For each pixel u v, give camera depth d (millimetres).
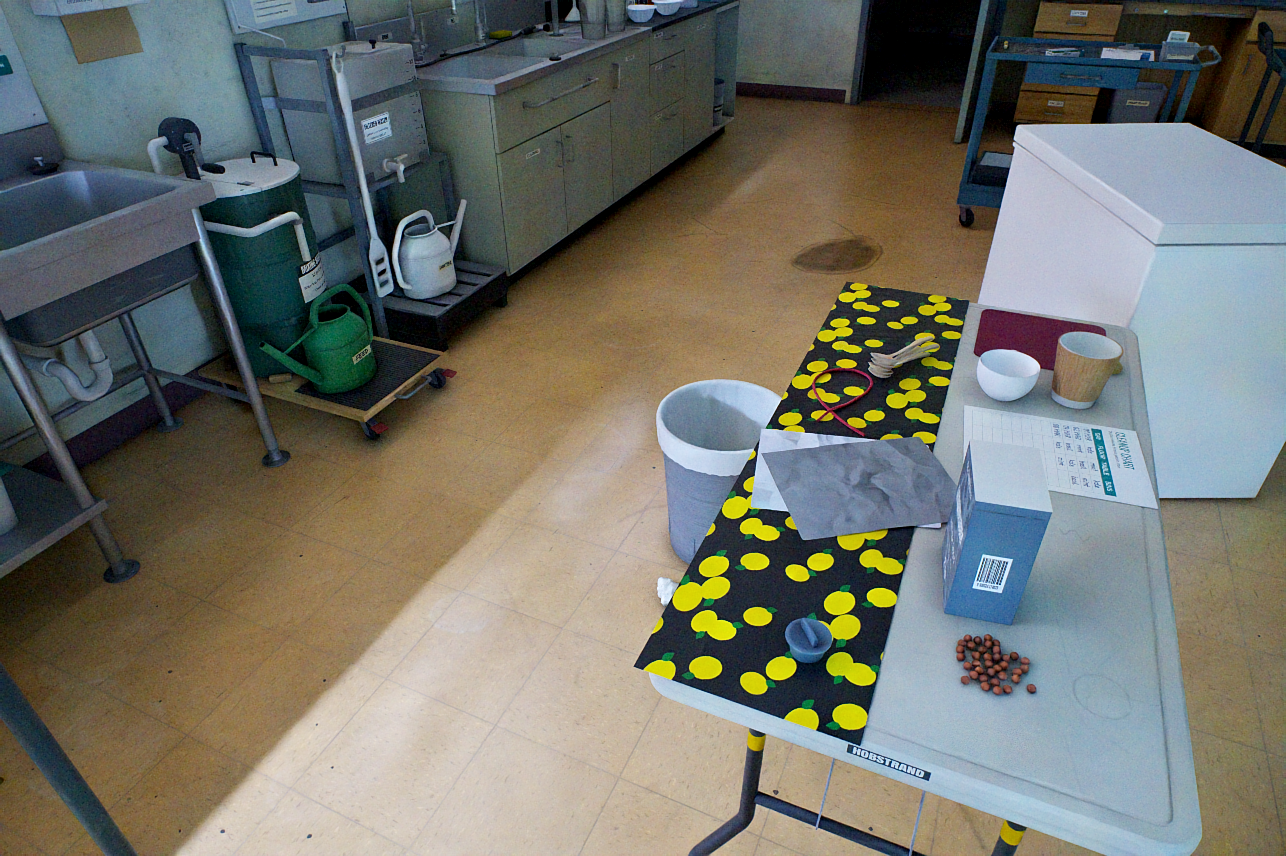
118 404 2678
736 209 4484
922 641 1007
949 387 1501
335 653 1948
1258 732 1716
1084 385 1396
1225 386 2127
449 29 3705
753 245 4042
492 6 3949
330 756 1717
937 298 1811
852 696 940
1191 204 1987
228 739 1756
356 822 1594
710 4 4878
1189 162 2271
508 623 2016
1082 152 2369
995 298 2836
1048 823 836
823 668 974
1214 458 2261
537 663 1911
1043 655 984
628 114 4188
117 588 2144
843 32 6251
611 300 3548
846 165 5121
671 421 2121
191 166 2434
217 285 2251
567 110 3629
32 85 2229
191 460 2619
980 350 1608
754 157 5306
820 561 1126
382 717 1795
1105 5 4982
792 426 1402
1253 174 2173
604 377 3001
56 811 1624
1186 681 1829
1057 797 833
